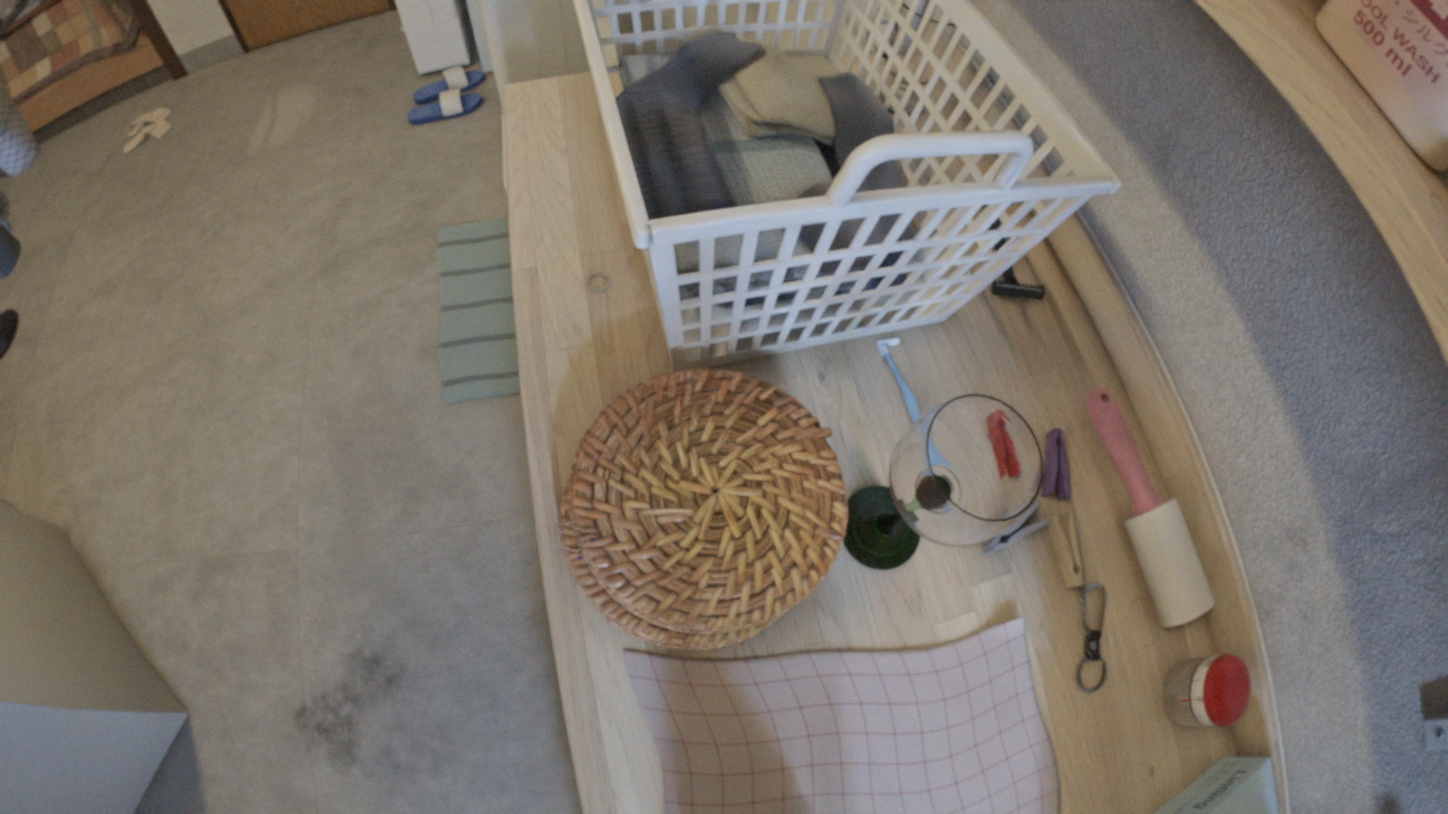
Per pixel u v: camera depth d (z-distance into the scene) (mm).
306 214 1644
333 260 1567
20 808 531
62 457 1258
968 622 411
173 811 907
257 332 1459
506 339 1462
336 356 1435
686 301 374
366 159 1746
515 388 1403
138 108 1959
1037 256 568
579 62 1323
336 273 1548
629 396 414
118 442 1295
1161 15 361
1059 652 399
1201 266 399
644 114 494
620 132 308
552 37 1241
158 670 1053
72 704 685
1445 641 165
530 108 632
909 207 302
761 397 418
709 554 370
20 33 1522
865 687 390
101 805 765
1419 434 206
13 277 1548
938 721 379
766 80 498
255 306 1496
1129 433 443
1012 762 362
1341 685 256
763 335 458
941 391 495
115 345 1427
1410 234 95
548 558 426
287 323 1474
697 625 350
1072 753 364
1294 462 324
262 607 1153
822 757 368
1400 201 96
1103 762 358
